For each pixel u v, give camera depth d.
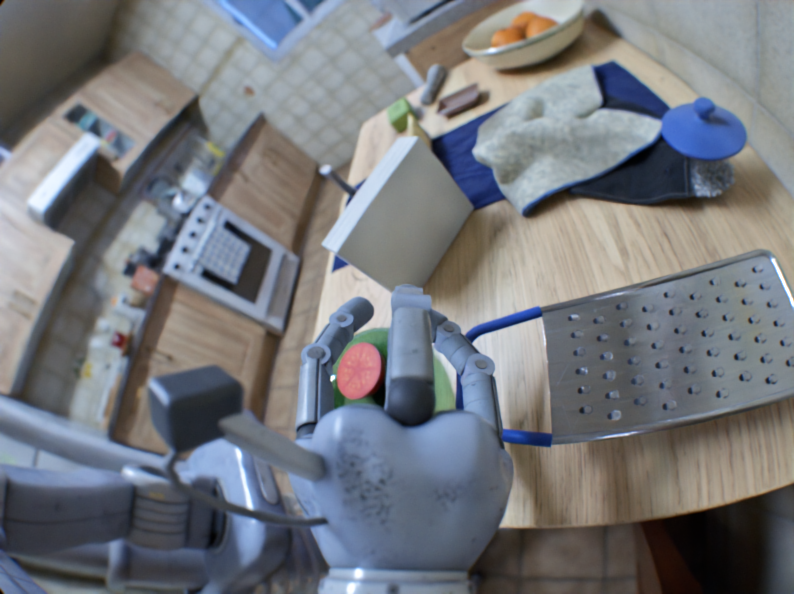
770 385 0.091
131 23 1.310
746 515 0.236
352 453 0.093
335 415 0.103
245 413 0.517
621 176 0.261
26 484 0.119
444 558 0.079
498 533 0.763
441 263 0.371
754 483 0.100
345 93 2.131
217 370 0.084
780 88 0.097
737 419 0.127
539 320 0.265
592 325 0.180
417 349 0.122
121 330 1.543
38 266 0.961
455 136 0.476
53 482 0.155
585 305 0.188
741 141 0.131
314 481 0.095
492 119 0.397
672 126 0.174
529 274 0.291
